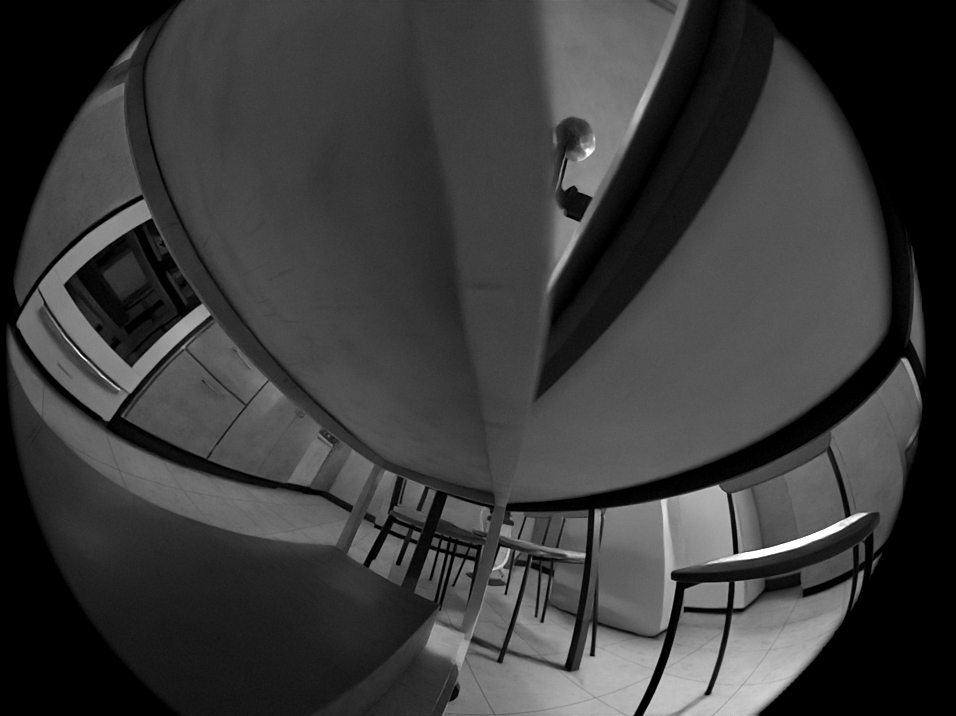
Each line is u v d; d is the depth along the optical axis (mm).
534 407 341
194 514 298
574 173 1279
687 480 363
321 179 71
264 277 139
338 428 456
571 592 809
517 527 2520
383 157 62
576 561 588
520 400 101
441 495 598
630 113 744
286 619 81
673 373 201
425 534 507
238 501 638
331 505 1959
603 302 134
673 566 511
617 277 117
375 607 183
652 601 422
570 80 719
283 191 78
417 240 88
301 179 72
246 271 141
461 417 206
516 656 326
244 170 66
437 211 76
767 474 200
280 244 108
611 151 1033
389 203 77
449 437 262
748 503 541
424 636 185
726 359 154
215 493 524
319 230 94
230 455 745
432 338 134
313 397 371
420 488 2367
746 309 110
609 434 339
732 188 60
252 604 71
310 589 154
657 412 258
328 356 204
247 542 159
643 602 452
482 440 237
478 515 2298
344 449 2448
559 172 194
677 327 162
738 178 52
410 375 176
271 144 56
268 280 141
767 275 78
